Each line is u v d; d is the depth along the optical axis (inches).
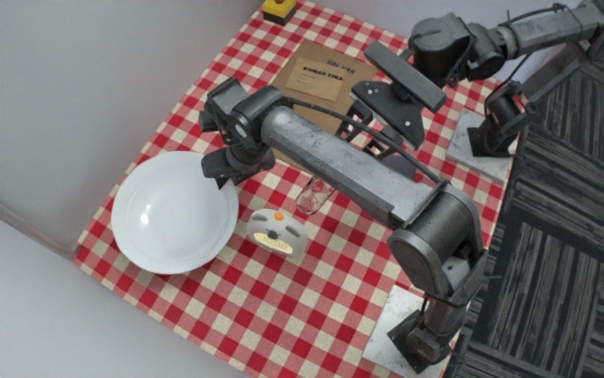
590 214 69.47
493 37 21.11
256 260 30.92
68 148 25.54
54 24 19.50
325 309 29.55
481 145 34.41
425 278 15.32
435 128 36.84
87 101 25.39
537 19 21.44
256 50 39.97
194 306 29.17
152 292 29.42
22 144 21.21
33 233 24.39
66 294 13.52
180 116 36.22
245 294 29.77
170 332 25.85
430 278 14.97
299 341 28.48
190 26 32.76
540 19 21.41
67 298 12.86
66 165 26.04
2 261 10.37
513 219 68.39
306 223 32.37
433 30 19.33
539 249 66.10
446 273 16.76
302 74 38.36
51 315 8.85
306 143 18.20
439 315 18.95
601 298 62.26
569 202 70.37
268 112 19.36
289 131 18.85
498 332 59.81
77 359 6.91
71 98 23.76
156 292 29.44
